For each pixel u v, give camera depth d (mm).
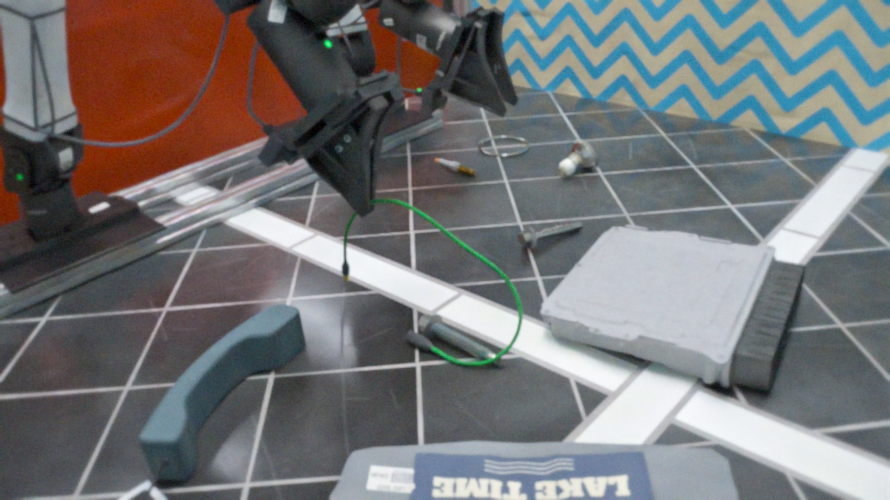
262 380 703
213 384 662
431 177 1113
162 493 581
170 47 1977
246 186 1054
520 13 1435
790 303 694
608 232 856
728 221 932
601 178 1073
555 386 670
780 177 1041
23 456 626
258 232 984
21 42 771
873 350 685
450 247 915
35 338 789
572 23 1367
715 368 645
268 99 2276
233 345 683
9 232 947
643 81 1318
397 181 1108
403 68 2678
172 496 578
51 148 828
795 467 565
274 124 2318
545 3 1389
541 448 567
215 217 1008
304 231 979
